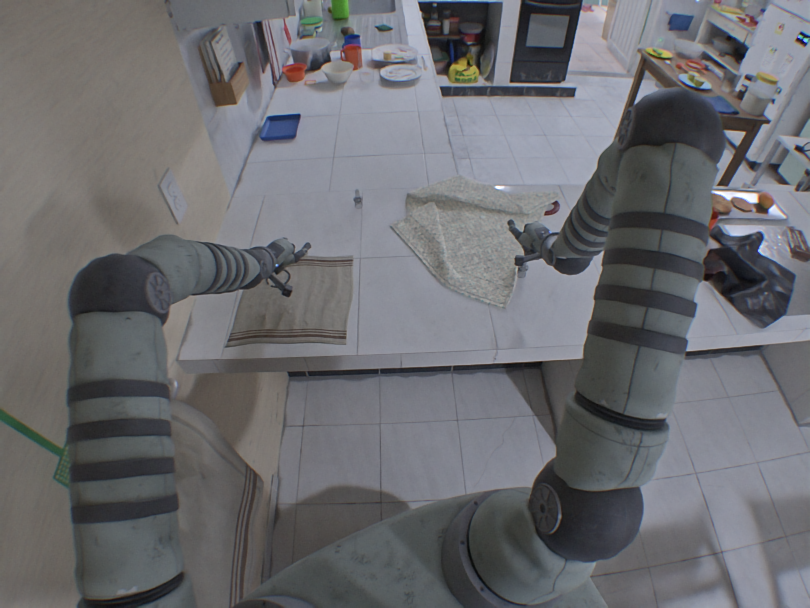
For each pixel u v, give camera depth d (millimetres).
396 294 1040
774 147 1561
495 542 461
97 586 294
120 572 303
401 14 2464
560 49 3374
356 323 988
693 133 352
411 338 958
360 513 1564
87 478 322
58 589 499
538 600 458
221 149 1227
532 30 3255
